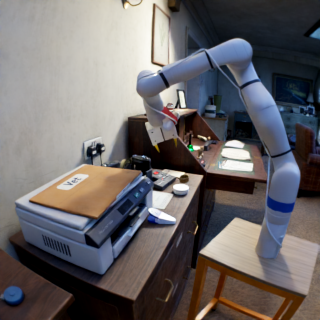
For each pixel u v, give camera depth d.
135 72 1.389
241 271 0.626
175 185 1.028
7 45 0.501
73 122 0.914
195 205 1.170
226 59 0.594
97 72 1.010
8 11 0.449
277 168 0.626
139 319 0.528
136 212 0.713
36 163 0.738
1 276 0.388
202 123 2.142
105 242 0.513
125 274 0.525
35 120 0.704
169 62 1.926
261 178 1.200
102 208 0.538
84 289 0.519
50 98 0.756
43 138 0.757
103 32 0.976
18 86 0.596
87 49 0.897
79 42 0.833
